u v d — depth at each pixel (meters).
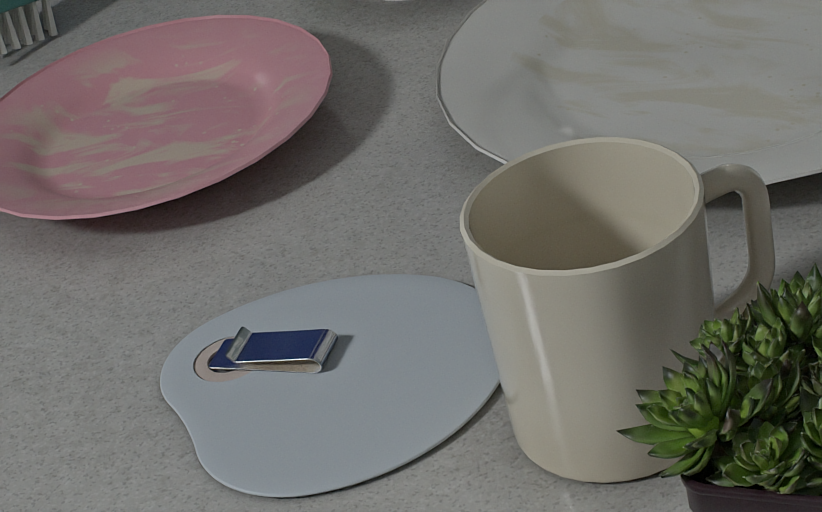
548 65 0.854
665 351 0.585
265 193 0.825
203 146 0.860
